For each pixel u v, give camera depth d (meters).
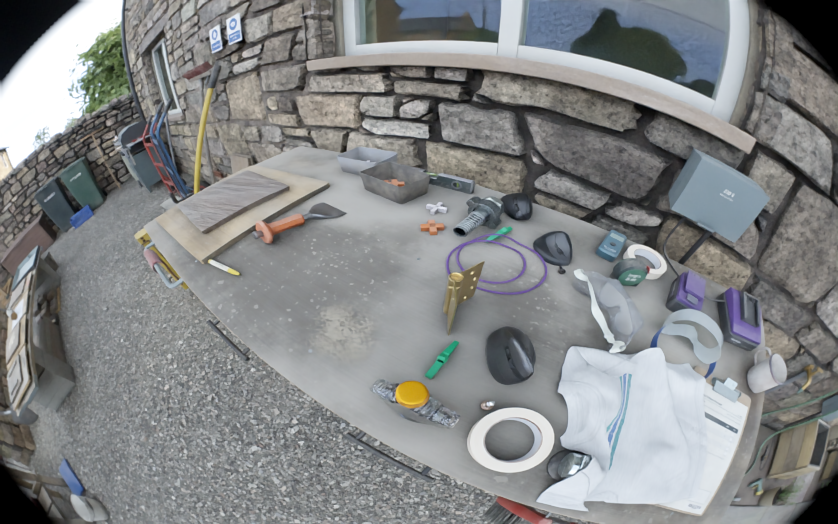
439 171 0.971
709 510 0.145
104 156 2.432
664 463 0.247
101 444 0.637
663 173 0.569
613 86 0.419
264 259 0.591
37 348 0.644
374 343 0.456
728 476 0.190
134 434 0.770
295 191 0.766
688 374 0.368
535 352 0.443
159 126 1.167
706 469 0.224
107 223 2.125
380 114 0.871
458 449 0.331
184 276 0.551
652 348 0.393
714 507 0.145
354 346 0.451
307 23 0.609
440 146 0.885
